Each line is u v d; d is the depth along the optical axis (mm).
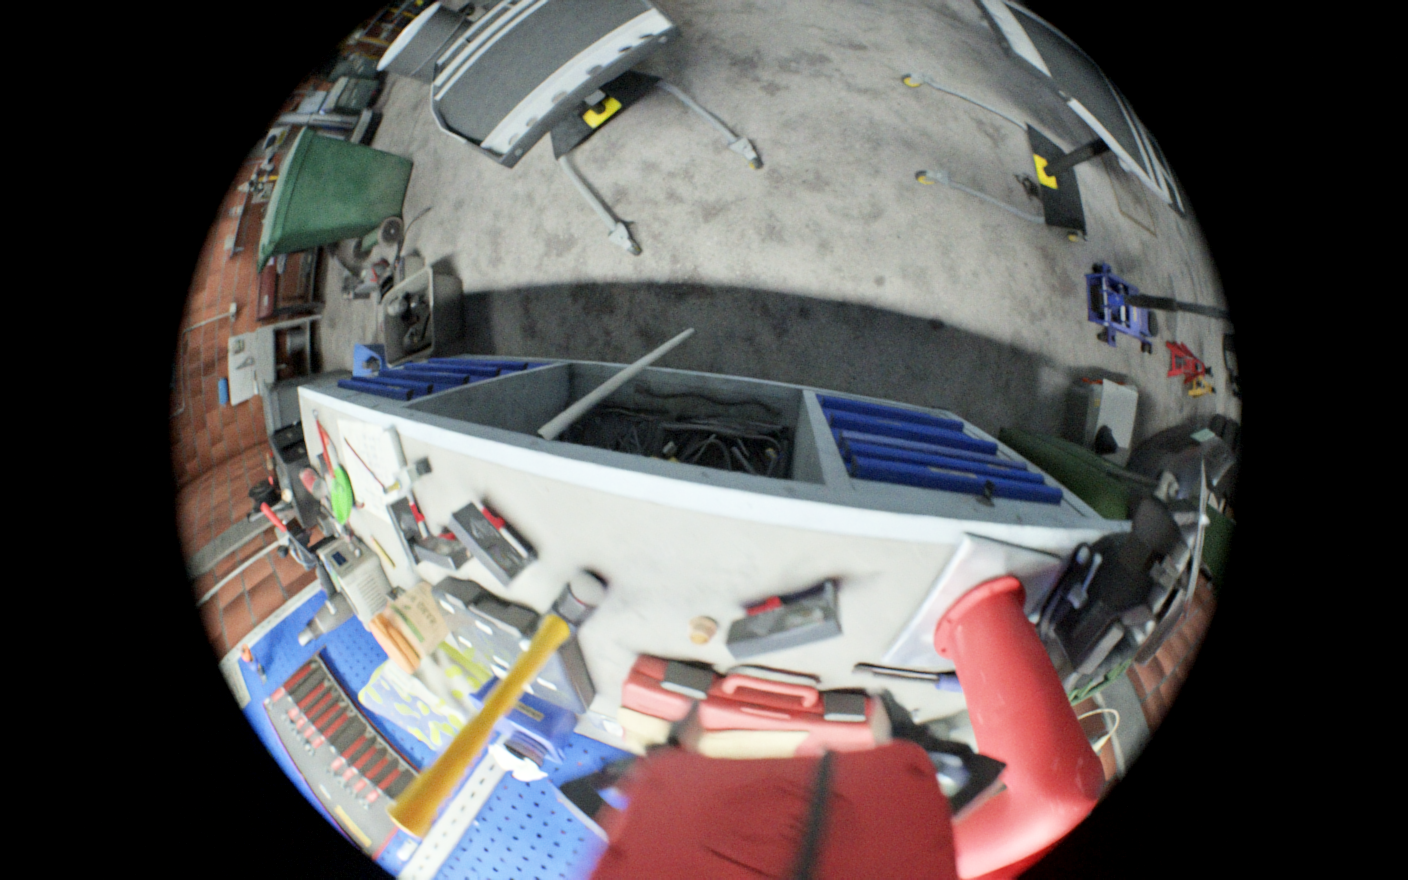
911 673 335
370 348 1329
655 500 332
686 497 324
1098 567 211
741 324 1122
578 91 339
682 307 1145
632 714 362
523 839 249
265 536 609
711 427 999
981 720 159
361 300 1525
